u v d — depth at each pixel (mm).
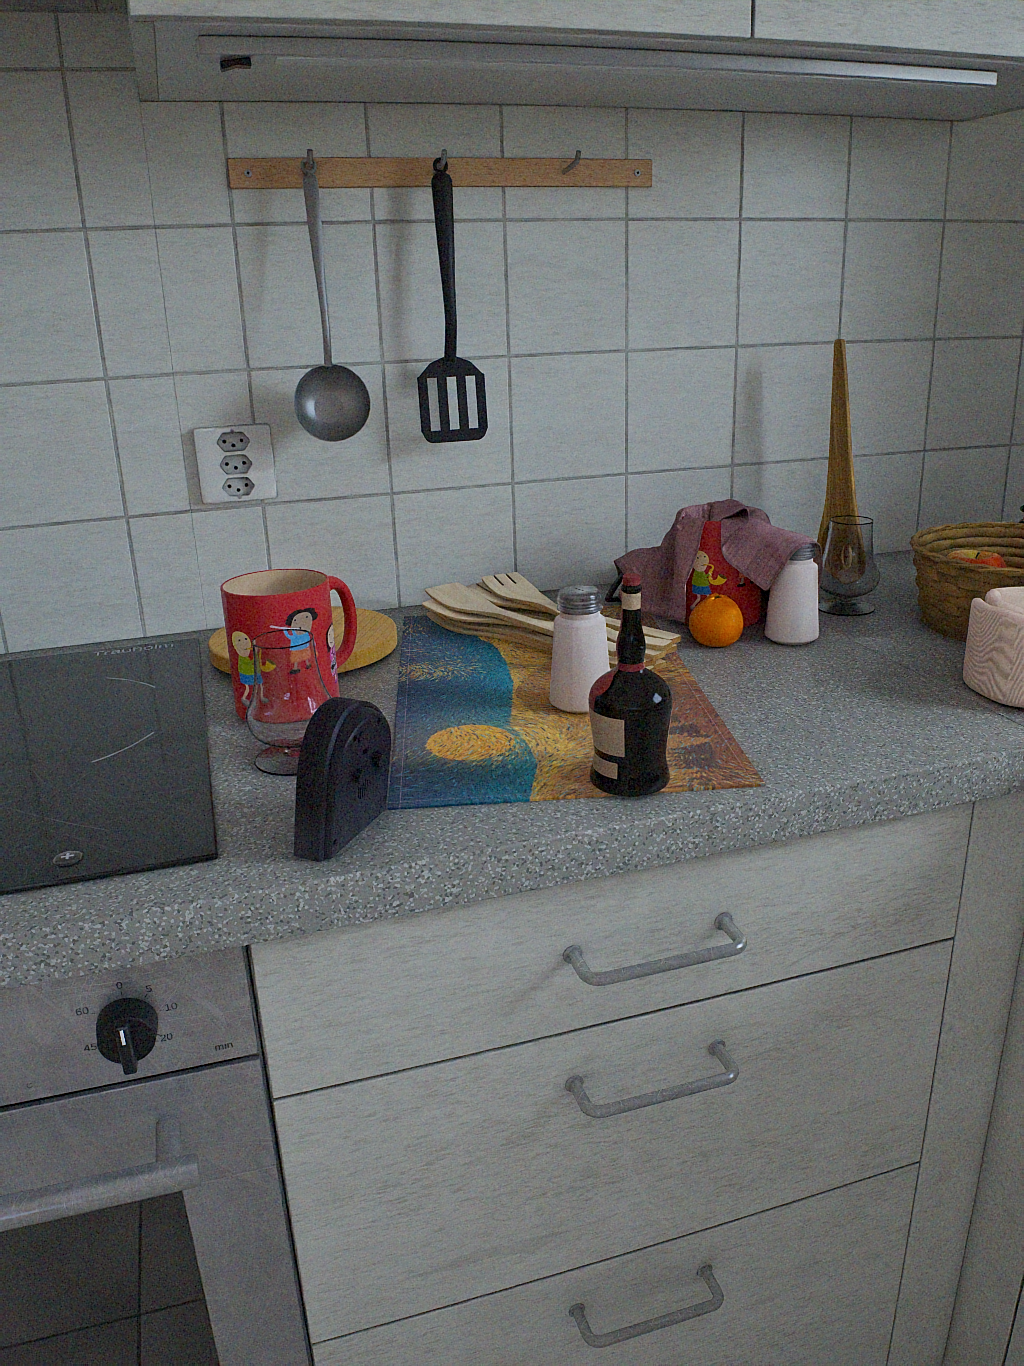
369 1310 855
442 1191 836
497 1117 828
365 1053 770
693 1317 921
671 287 1261
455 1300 881
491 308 1204
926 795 829
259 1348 833
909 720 911
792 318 1322
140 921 660
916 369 1400
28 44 985
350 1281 838
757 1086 907
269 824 765
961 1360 1115
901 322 1370
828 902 861
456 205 1156
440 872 716
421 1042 782
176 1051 721
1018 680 912
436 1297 873
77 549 1151
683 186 1225
